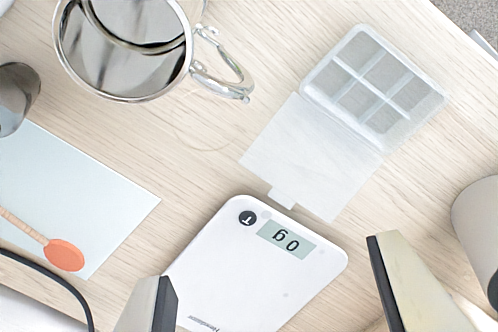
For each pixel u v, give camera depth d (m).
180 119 0.560
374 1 0.501
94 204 0.610
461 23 1.325
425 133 0.571
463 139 0.575
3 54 0.524
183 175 0.594
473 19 1.321
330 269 0.640
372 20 0.510
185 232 0.634
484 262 0.537
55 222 0.622
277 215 0.600
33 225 0.624
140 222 0.624
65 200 0.607
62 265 0.643
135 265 0.658
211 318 0.678
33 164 0.583
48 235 0.631
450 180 0.600
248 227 0.608
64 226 0.625
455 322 0.099
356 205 0.616
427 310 0.102
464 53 0.528
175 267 0.636
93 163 0.583
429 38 0.520
